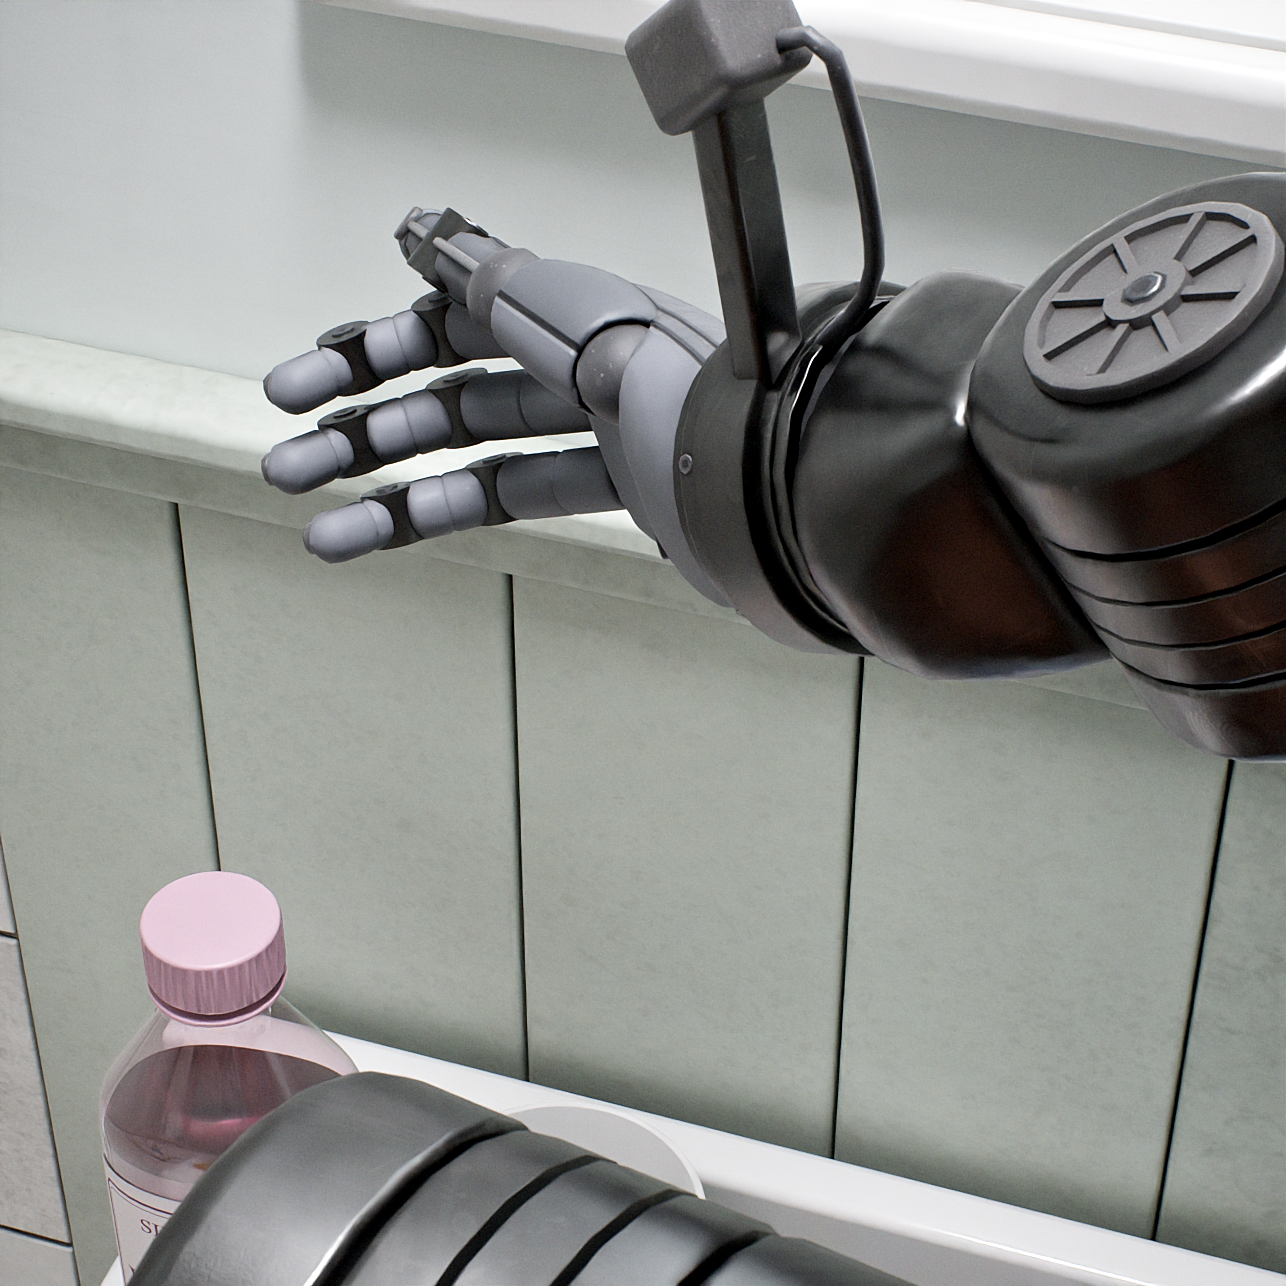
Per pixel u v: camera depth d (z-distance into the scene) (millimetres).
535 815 886
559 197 769
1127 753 802
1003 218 732
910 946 870
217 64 777
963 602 513
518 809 892
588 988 924
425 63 757
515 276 603
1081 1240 897
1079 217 726
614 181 761
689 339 571
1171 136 686
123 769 930
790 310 528
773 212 514
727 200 506
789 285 525
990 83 692
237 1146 396
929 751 823
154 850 948
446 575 840
